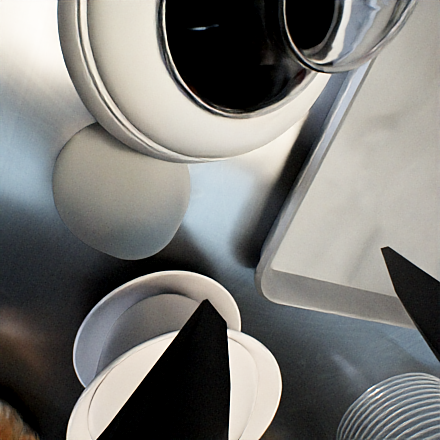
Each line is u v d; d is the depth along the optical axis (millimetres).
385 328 287
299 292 222
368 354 295
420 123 212
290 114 91
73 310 205
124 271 204
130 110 87
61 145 168
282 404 292
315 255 233
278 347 264
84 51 88
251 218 213
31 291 194
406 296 57
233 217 209
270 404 176
